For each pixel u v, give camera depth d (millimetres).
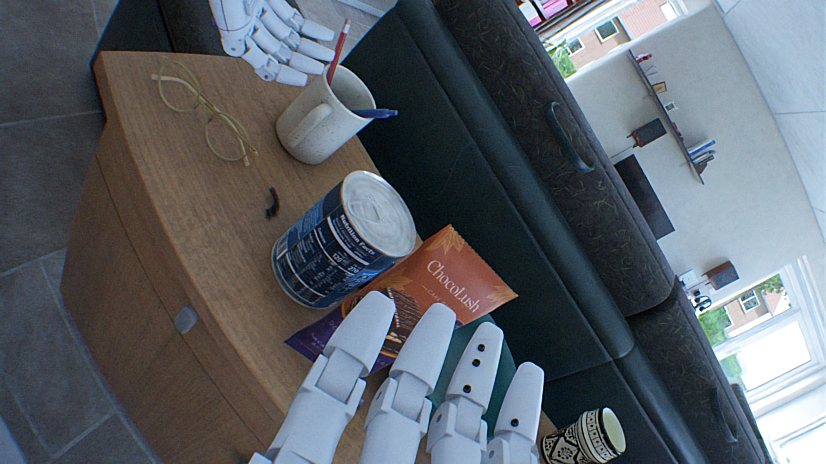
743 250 4538
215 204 280
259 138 357
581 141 629
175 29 467
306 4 1598
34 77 361
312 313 338
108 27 468
